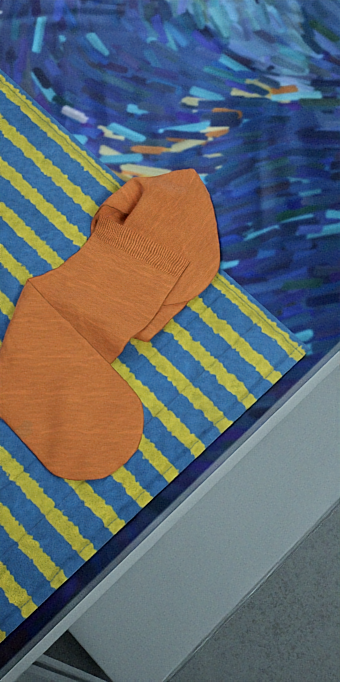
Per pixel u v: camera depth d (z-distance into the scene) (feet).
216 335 2.676
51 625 2.377
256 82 3.045
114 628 4.315
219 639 5.003
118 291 2.725
